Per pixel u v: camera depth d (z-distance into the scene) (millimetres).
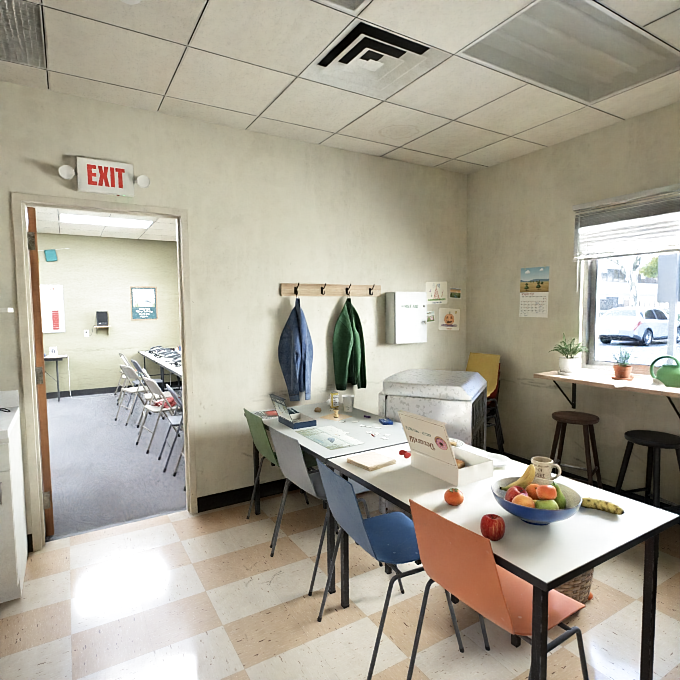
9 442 2235
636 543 1442
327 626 2115
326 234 3747
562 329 3733
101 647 1998
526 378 4048
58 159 2768
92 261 7976
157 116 3039
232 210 3335
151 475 4082
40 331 2895
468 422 2888
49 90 2725
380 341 4092
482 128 3365
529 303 3986
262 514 3280
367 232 3954
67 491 3739
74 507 3431
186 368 3218
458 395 2917
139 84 2653
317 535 2967
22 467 2737
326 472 1940
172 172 3107
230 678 1822
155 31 2153
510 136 3525
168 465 4342
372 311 4029
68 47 2274
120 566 2631
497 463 2112
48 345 7711
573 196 3600
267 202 3469
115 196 2938
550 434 3871
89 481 3954
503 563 1328
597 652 1938
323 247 3740
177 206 3136
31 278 2852
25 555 2646
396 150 3809
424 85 2701
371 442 2496
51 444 5072
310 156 3633
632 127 3209
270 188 3475
